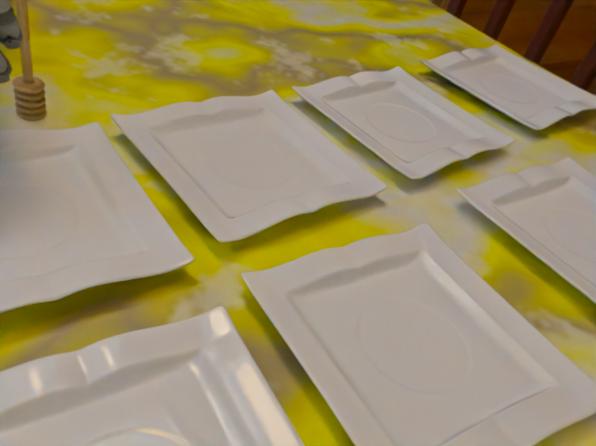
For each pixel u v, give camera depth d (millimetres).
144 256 331
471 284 375
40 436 248
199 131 454
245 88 543
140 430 258
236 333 300
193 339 294
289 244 387
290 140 473
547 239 444
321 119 529
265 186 419
